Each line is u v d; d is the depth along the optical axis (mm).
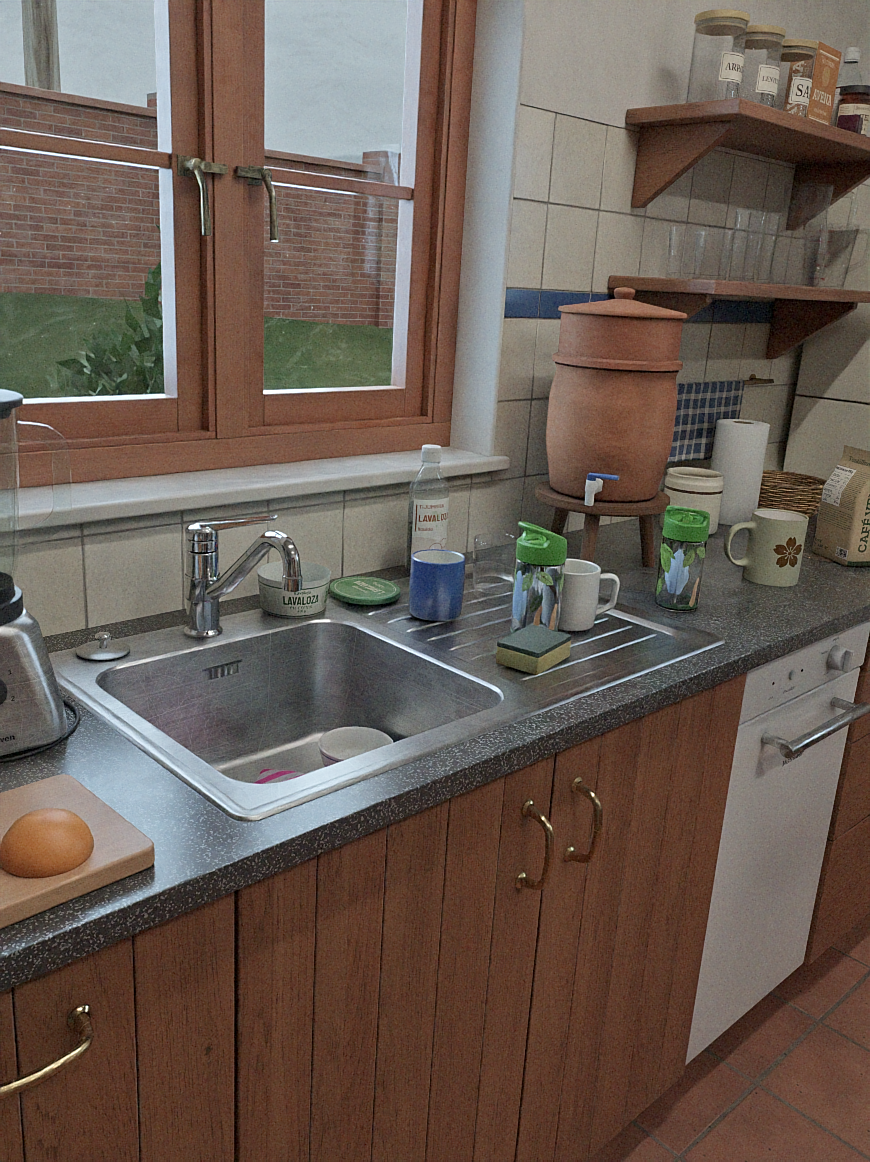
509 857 1187
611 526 2161
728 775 1543
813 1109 1800
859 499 1904
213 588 1326
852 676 1813
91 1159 863
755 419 2514
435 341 1856
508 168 1731
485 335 1833
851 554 1935
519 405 1891
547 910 1276
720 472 2221
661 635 1506
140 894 811
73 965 799
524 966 1272
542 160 1770
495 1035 1265
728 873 1655
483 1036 1248
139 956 843
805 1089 1844
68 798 910
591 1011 1427
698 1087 1831
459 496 1841
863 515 1913
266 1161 1022
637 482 1706
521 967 1267
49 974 786
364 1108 1114
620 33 1825
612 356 1638
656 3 1871
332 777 1011
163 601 1464
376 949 1058
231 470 1599
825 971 2167
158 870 844
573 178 1836
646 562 1857
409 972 1108
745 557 1809
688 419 2208
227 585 1305
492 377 1837
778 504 2337
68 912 784
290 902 951
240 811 935
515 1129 1361
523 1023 1305
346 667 1477
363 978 1055
